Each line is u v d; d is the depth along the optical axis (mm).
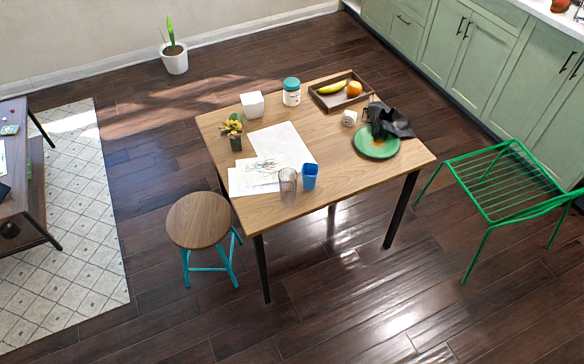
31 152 2474
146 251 2160
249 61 3339
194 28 3392
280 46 3480
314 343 1816
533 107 2219
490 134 2674
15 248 2187
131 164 2593
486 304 1910
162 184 2472
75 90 3146
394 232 1990
